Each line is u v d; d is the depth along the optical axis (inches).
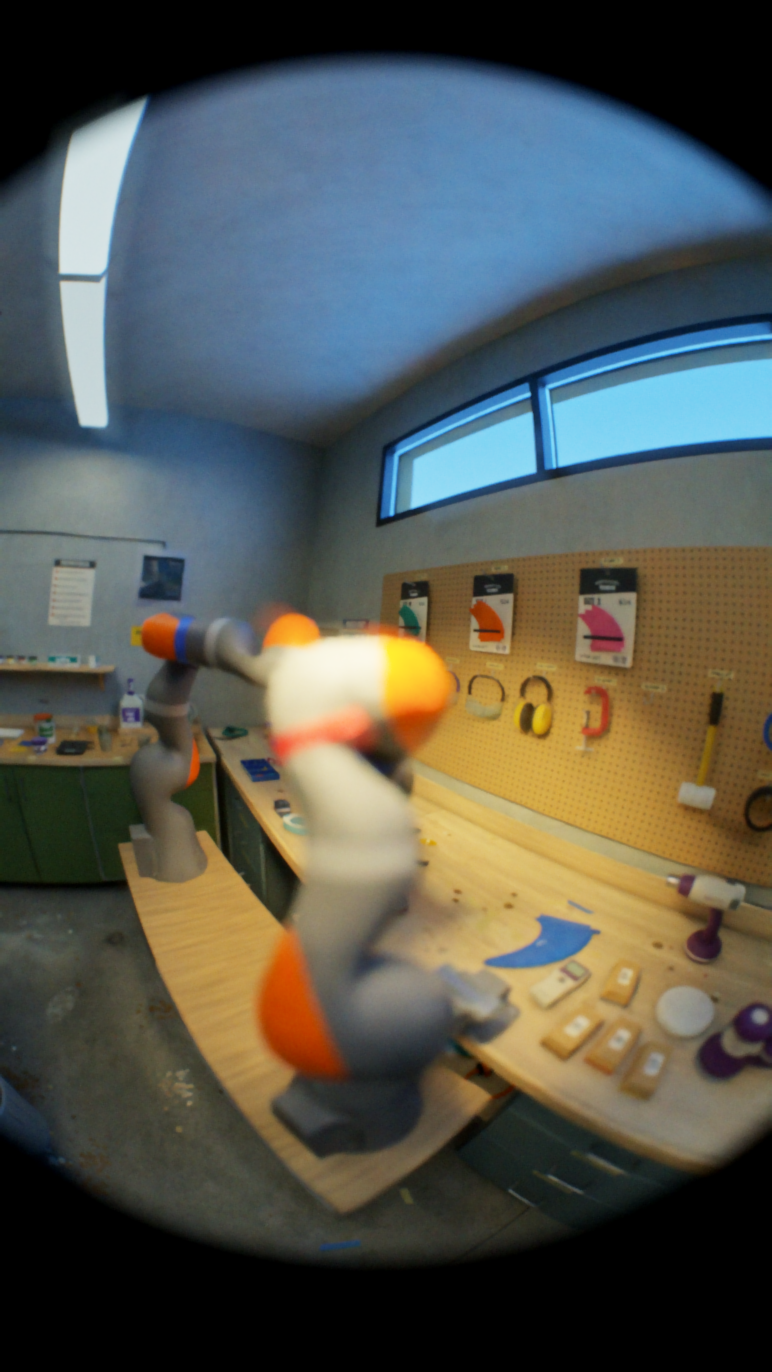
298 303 44.00
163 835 36.27
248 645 32.73
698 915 24.10
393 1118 9.78
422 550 67.91
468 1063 28.23
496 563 52.69
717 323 18.77
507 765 49.99
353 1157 7.69
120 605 78.02
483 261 31.70
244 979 23.89
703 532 28.65
